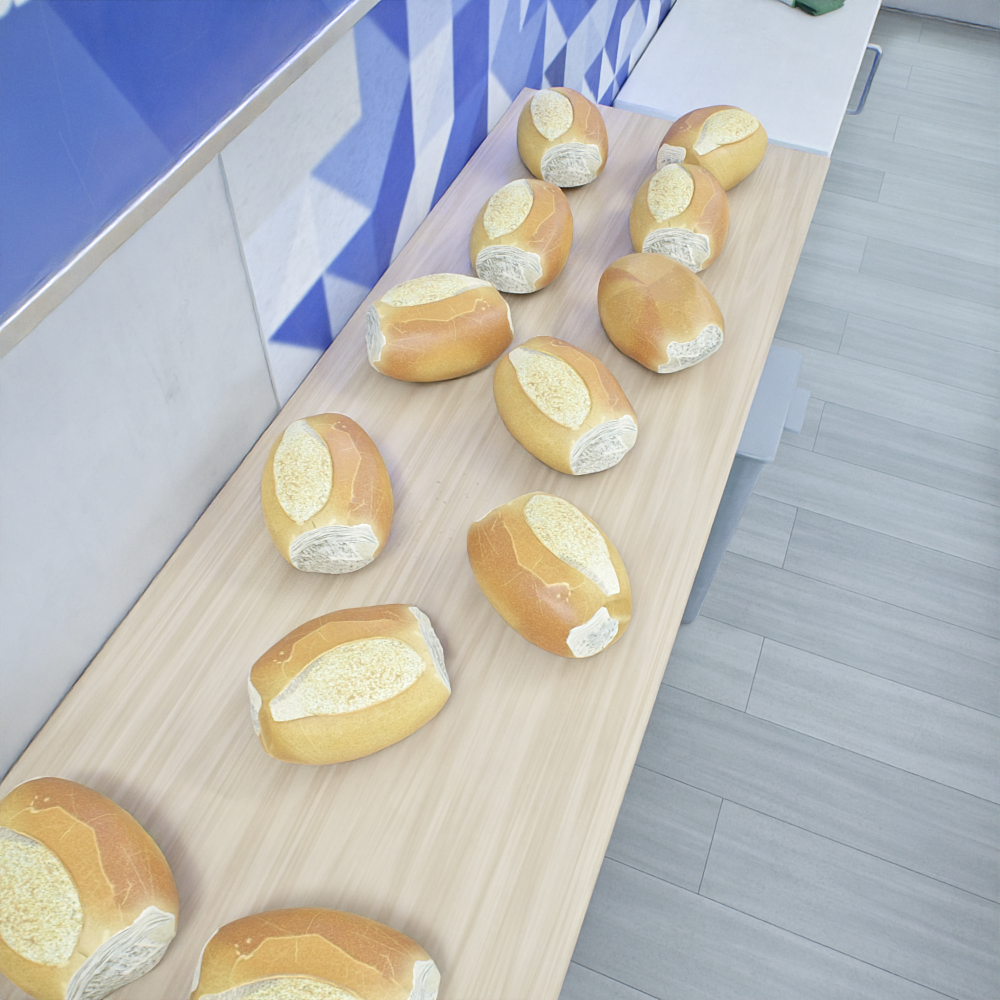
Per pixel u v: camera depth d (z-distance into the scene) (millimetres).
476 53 869
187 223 546
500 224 773
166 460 603
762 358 771
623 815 1663
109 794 537
